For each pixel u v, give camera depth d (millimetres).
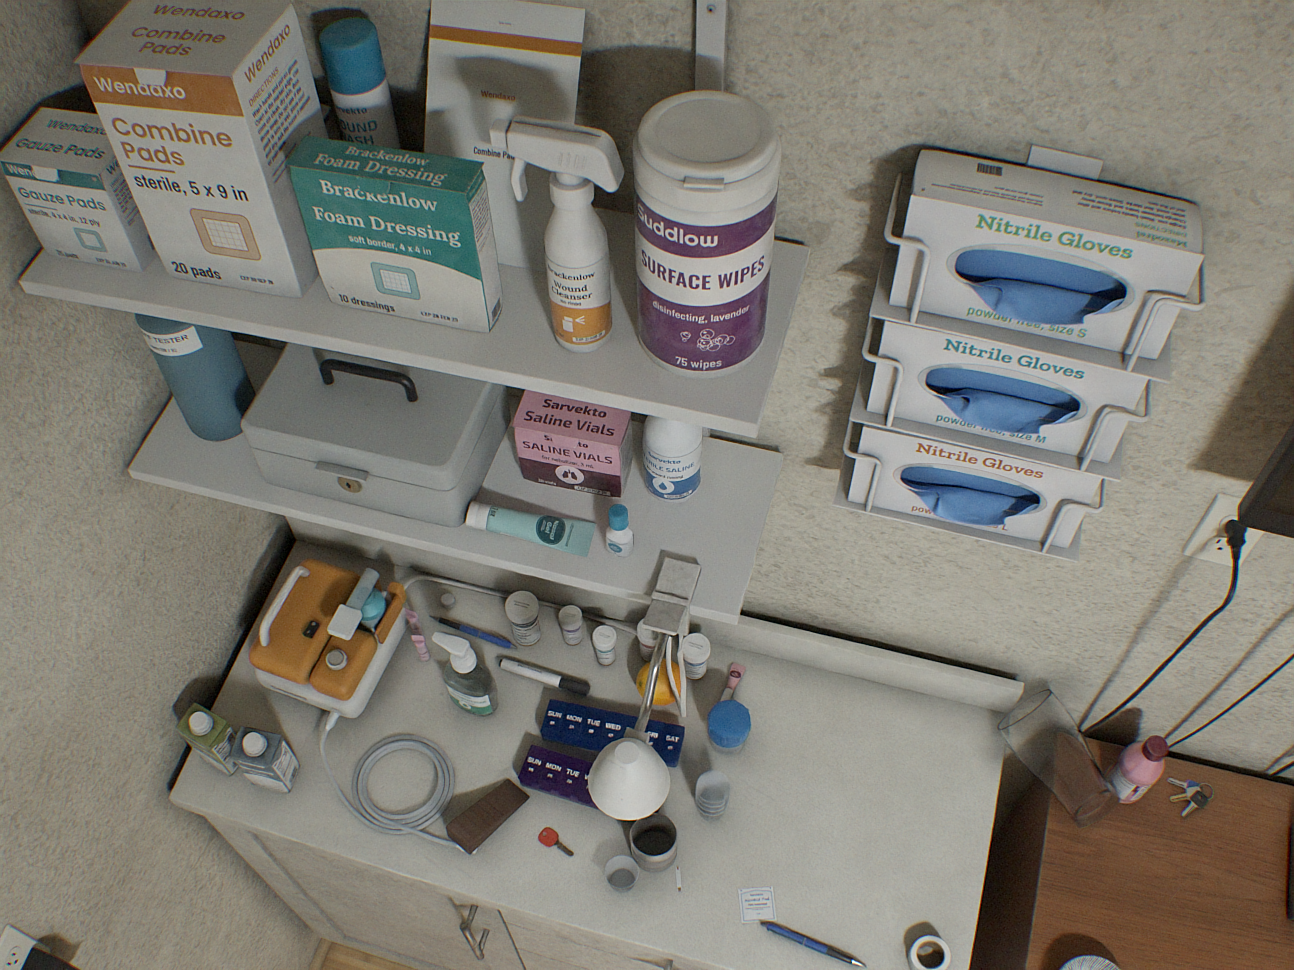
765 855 1521
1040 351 982
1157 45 809
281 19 886
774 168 827
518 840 1541
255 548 1726
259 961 2059
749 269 889
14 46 998
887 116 939
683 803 1563
